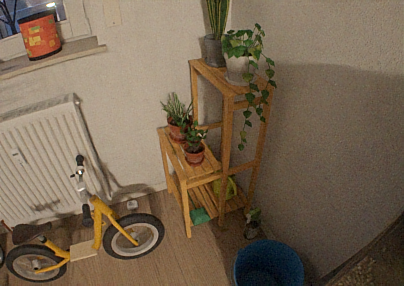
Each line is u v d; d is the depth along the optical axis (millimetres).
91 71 900
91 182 1093
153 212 1338
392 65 405
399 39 368
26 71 750
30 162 894
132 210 1350
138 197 1424
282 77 788
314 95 669
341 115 589
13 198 956
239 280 1011
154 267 1080
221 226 1254
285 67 757
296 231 932
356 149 565
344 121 584
